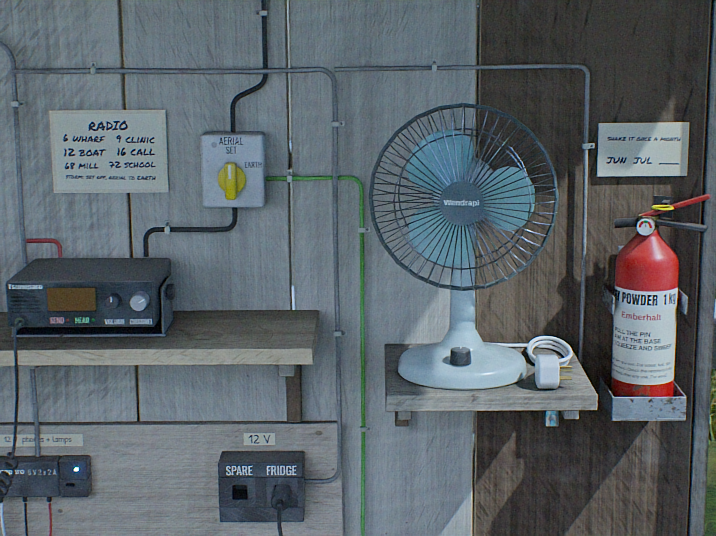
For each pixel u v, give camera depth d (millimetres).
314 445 1996
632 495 2032
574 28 1886
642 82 1901
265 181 1911
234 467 1949
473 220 1714
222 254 1959
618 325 1895
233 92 1909
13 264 1966
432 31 1889
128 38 1895
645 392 1887
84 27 1893
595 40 1889
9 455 1760
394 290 1968
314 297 1972
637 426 2009
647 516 2039
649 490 2030
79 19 1891
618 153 1916
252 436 1993
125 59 1901
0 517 2026
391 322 1979
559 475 2027
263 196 1884
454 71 1900
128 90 1910
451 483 2031
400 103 1911
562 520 2042
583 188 1920
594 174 1929
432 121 1916
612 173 1922
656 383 1885
